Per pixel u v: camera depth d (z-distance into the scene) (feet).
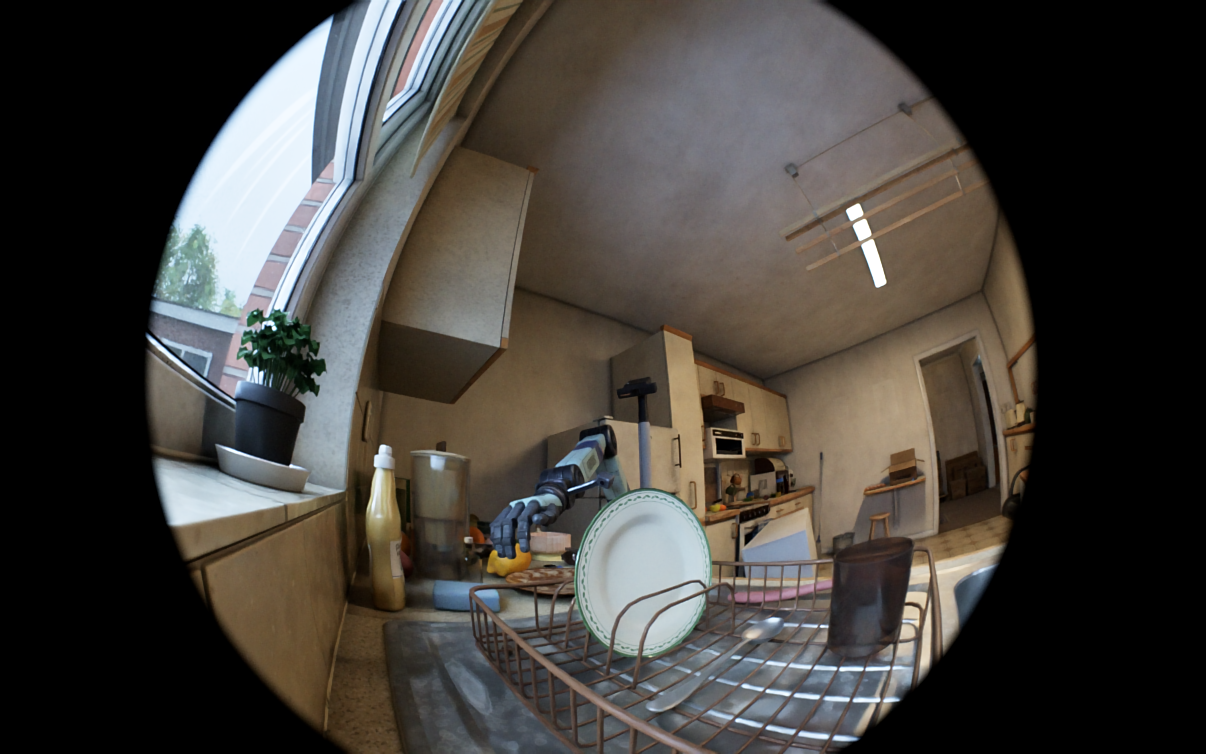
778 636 0.719
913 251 4.667
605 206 5.284
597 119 3.539
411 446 5.294
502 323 2.605
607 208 5.331
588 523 5.189
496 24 1.033
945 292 5.613
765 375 13.422
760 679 0.495
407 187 1.810
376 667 0.467
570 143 3.963
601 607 0.749
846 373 10.366
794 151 3.514
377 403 3.447
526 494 6.344
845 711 0.200
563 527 5.774
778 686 0.431
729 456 8.525
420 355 2.594
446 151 2.166
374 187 1.645
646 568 0.918
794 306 8.043
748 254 6.259
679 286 7.605
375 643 0.599
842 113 2.450
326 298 1.354
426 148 1.745
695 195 4.894
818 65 1.858
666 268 6.971
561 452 6.309
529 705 0.445
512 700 0.503
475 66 1.510
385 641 0.630
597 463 2.715
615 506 0.928
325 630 0.429
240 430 0.468
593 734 0.377
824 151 3.221
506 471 6.256
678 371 7.105
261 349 0.514
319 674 0.266
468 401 6.216
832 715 0.229
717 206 5.078
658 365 7.160
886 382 8.695
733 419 9.728
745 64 2.290
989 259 3.315
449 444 5.746
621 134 3.797
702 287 7.591
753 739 0.242
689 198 4.979
